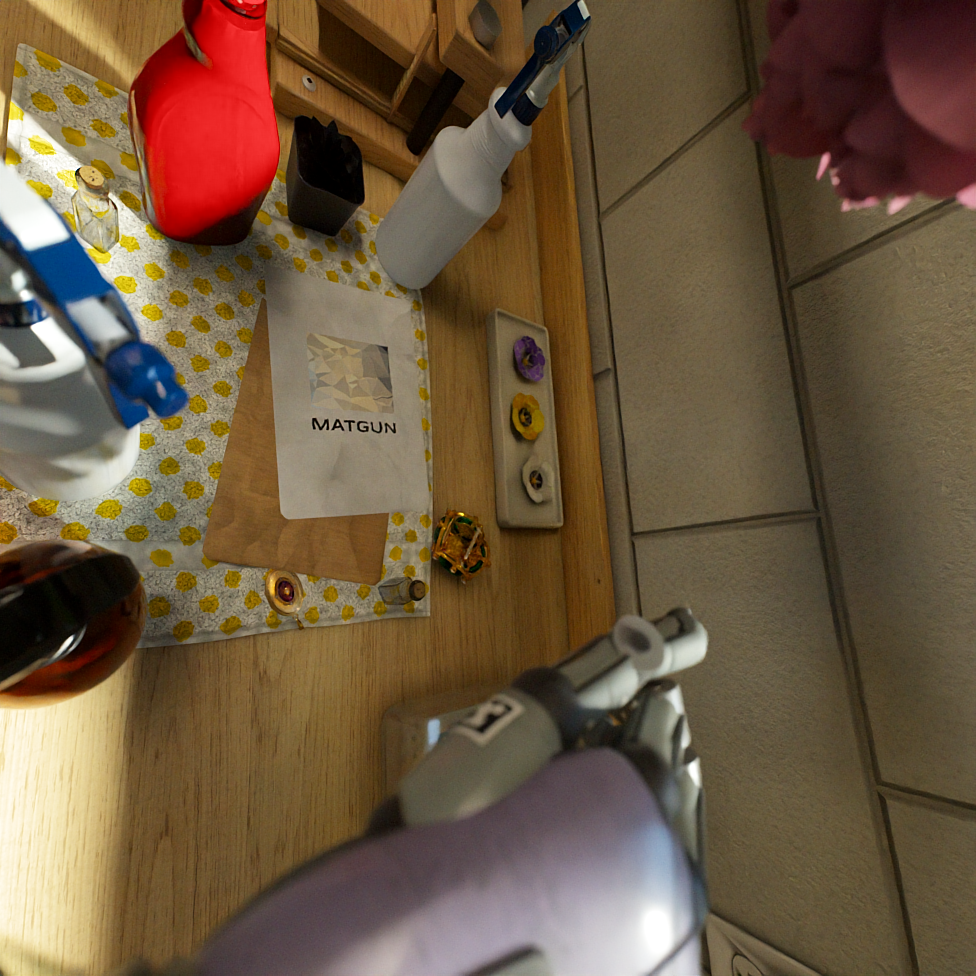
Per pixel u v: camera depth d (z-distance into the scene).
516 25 0.576
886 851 0.360
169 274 0.379
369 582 0.441
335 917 0.077
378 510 0.458
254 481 0.393
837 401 0.398
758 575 0.440
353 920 0.076
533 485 0.584
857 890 0.373
